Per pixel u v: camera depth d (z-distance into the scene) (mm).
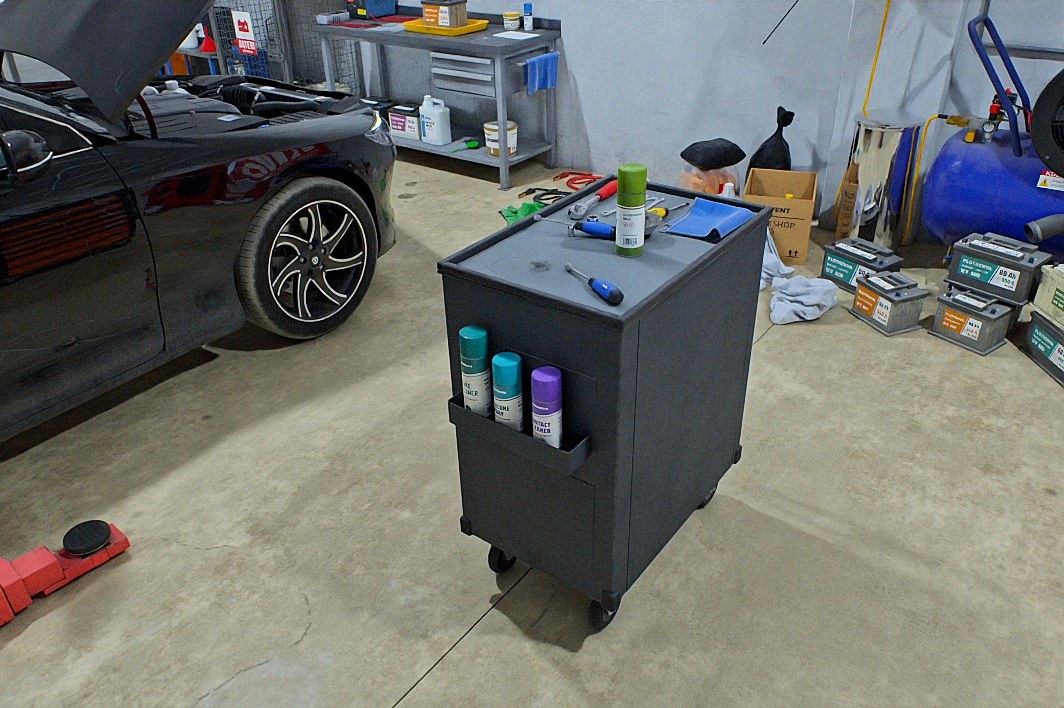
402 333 3495
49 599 2248
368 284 3596
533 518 1990
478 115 5637
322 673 2018
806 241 3920
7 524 2515
